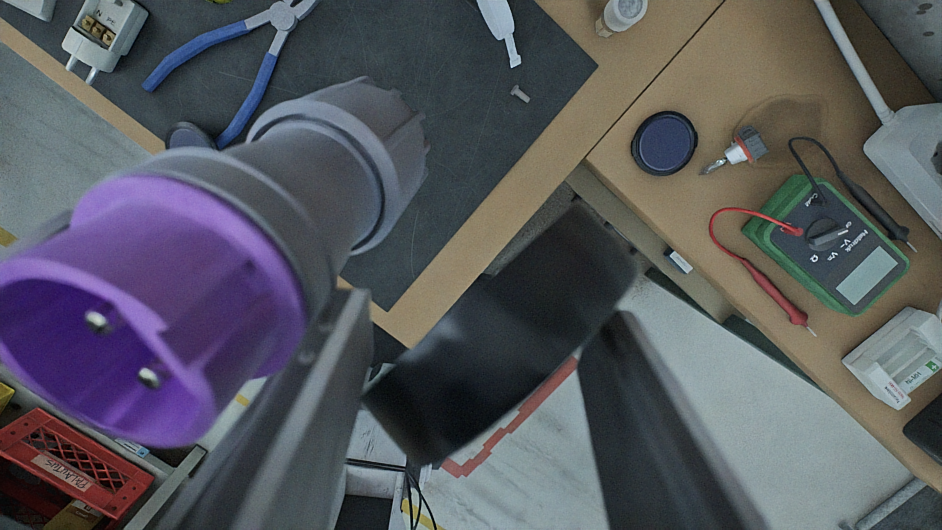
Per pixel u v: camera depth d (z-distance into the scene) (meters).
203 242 0.084
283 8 0.390
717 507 0.053
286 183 0.109
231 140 0.426
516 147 0.433
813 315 0.488
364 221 0.147
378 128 0.152
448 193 0.443
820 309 0.487
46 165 1.274
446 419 0.075
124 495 1.276
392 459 0.734
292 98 0.417
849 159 0.445
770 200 0.449
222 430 1.512
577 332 0.073
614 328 0.089
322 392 0.067
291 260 0.094
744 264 0.464
